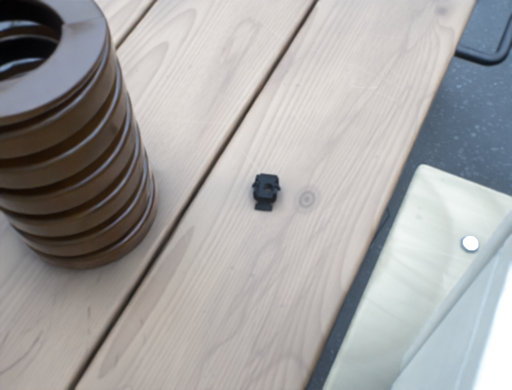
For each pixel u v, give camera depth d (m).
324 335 0.351
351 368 0.213
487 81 1.028
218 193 0.401
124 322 0.357
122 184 0.328
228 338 0.351
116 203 0.331
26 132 0.255
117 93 0.291
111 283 0.369
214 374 0.340
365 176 0.406
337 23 0.479
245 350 0.347
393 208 0.905
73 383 0.343
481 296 0.105
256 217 0.391
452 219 0.242
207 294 0.365
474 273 0.126
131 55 0.465
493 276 0.105
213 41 0.471
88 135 0.281
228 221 0.390
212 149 0.419
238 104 0.439
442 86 1.024
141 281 0.380
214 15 0.486
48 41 0.303
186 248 0.381
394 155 0.414
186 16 0.485
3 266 0.376
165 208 0.396
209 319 0.357
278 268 0.373
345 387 0.209
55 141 0.266
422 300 0.225
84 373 0.344
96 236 0.345
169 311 0.360
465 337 0.104
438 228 0.240
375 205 0.394
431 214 0.243
